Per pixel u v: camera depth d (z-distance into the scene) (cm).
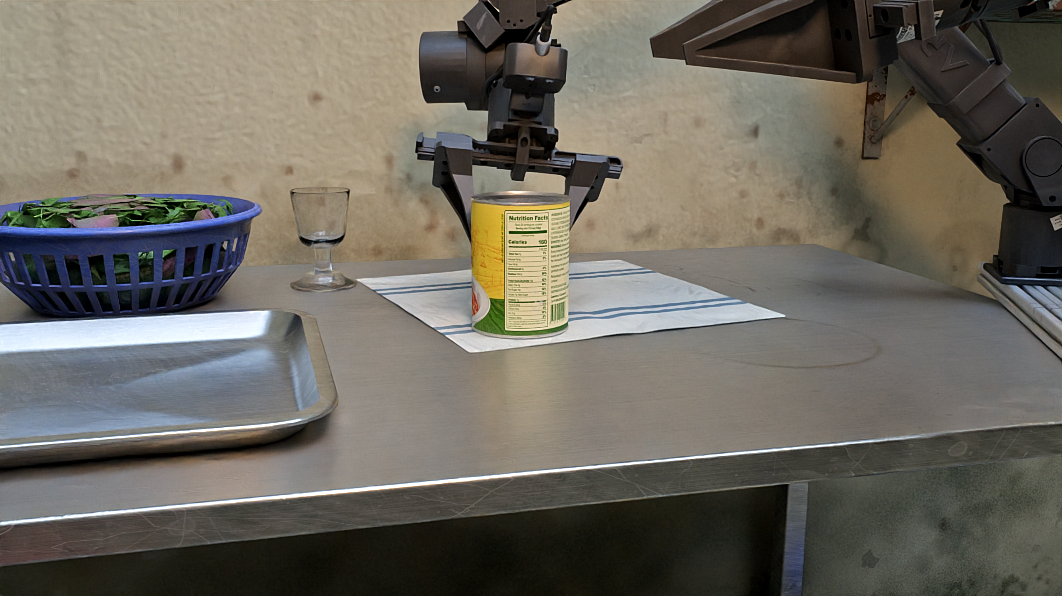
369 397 61.8
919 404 61.0
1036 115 83.1
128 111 99.7
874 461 55.4
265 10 100.9
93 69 98.1
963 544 137.5
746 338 76.2
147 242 76.9
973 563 138.8
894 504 133.3
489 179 110.3
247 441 52.7
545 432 55.9
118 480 49.0
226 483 48.7
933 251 126.6
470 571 119.6
